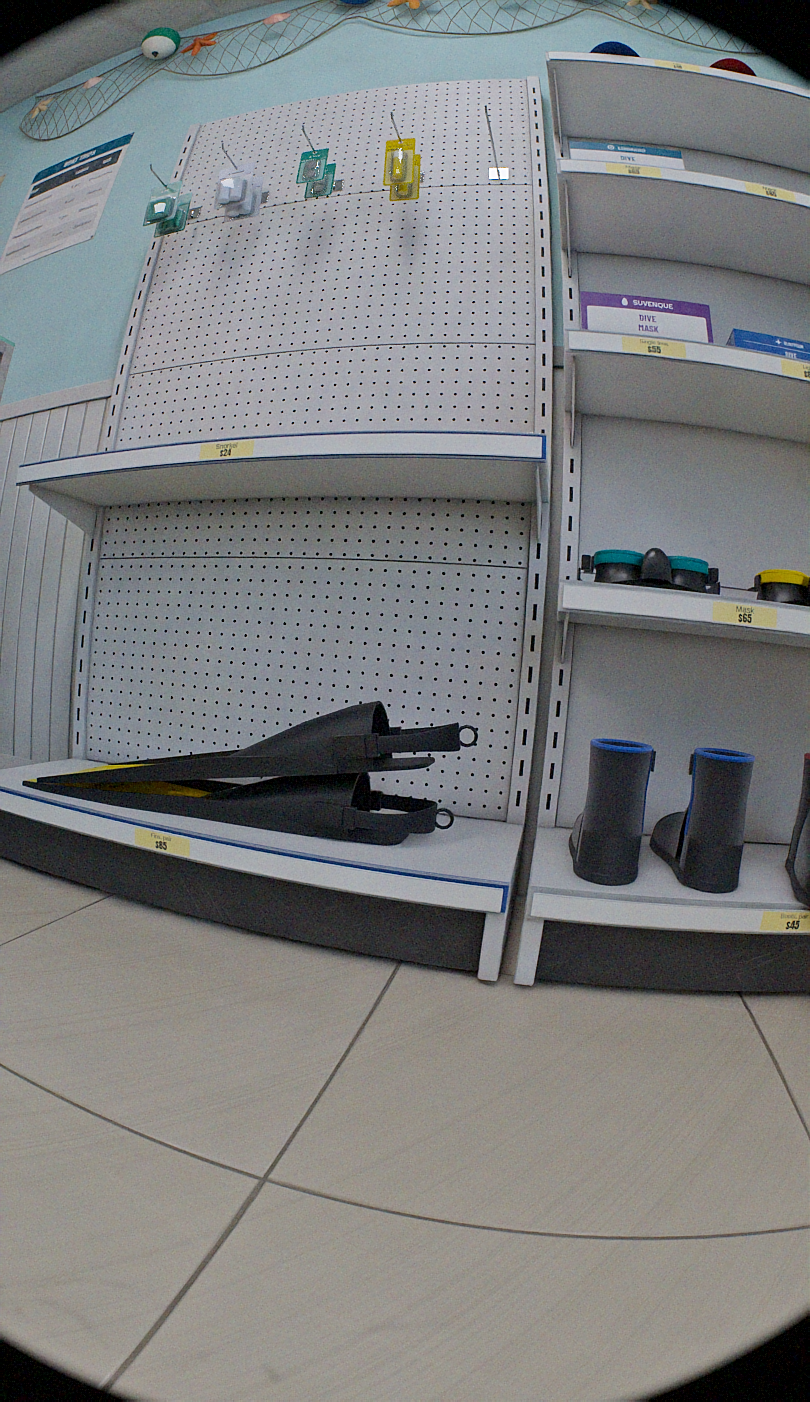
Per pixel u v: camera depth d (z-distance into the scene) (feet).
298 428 3.775
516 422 3.458
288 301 3.775
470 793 3.586
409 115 3.516
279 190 3.780
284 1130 1.495
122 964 2.343
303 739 2.977
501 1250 1.066
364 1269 1.001
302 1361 0.719
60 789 3.131
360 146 3.618
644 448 3.286
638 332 2.631
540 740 3.657
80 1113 1.390
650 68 2.321
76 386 4.419
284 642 3.827
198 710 3.981
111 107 4.440
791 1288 0.759
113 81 4.269
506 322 3.442
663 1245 1.017
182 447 3.047
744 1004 2.244
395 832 3.074
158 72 4.299
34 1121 1.296
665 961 2.364
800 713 3.114
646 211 2.722
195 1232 1.051
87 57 4.382
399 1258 1.042
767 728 3.168
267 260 3.809
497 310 3.451
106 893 3.066
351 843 2.891
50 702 4.509
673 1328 0.746
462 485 3.258
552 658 3.628
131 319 4.051
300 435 2.910
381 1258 1.040
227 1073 1.736
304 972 2.520
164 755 4.054
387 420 3.639
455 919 2.575
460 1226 1.155
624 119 2.908
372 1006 2.288
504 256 3.420
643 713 3.344
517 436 2.651
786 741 3.140
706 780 2.436
